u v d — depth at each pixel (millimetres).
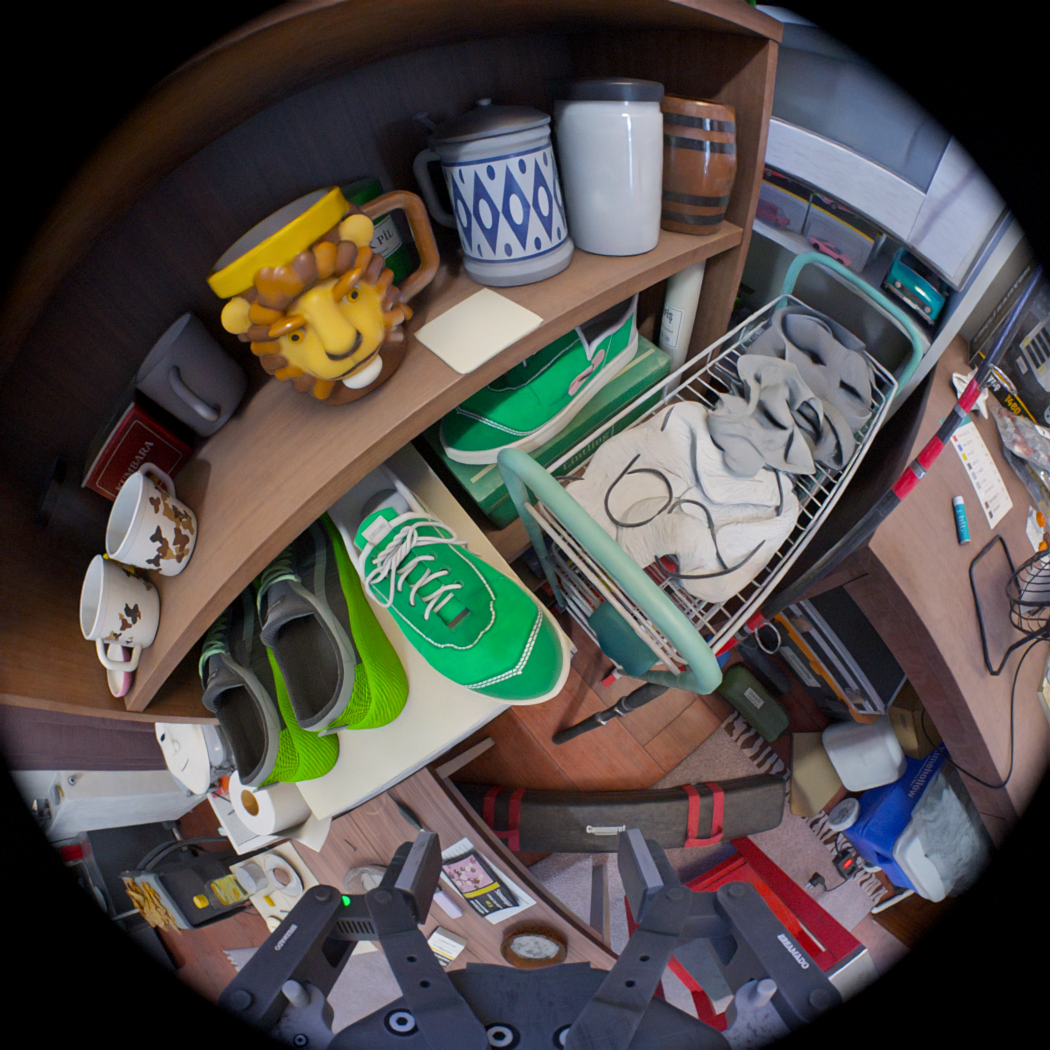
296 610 275
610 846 633
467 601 291
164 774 579
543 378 370
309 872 434
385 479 394
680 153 185
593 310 251
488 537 526
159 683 197
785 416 323
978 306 223
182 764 303
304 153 175
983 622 161
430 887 88
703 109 139
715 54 105
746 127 161
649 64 153
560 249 241
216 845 755
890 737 503
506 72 188
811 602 566
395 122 196
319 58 65
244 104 74
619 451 349
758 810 595
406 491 341
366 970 536
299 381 194
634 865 87
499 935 357
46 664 105
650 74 165
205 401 230
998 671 125
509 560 517
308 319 157
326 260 140
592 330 464
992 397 238
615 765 801
